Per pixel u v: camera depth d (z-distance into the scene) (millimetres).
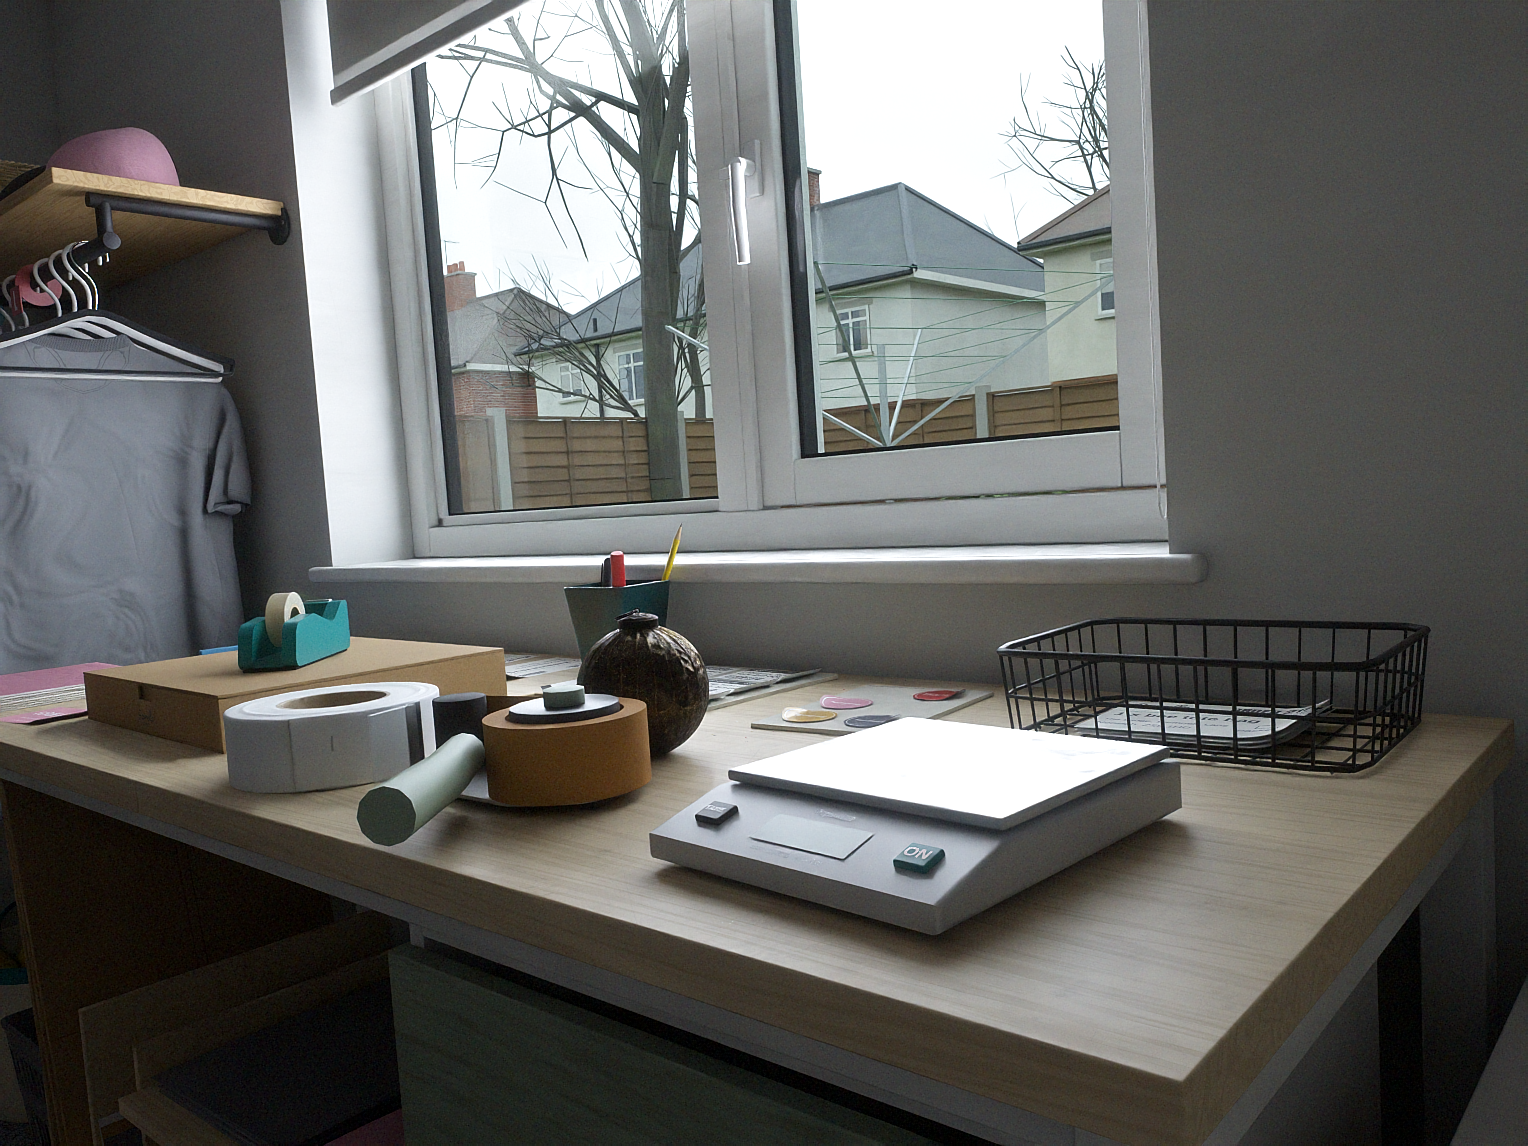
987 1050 404
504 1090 662
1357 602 886
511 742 711
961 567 1081
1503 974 846
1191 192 937
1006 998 424
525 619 1572
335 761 823
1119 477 1172
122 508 1844
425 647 1235
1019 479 1245
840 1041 448
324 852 708
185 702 1027
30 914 1330
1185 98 933
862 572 1157
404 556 1996
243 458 1993
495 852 647
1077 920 494
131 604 1857
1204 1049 378
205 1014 1354
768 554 1382
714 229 1479
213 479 1949
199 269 2106
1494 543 823
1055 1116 389
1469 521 832
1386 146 843
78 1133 1318
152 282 2243
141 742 1061
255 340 1994
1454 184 818
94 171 1713
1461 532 836
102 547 1824
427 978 705
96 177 1671
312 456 1905
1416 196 834
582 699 752
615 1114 597
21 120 2416
